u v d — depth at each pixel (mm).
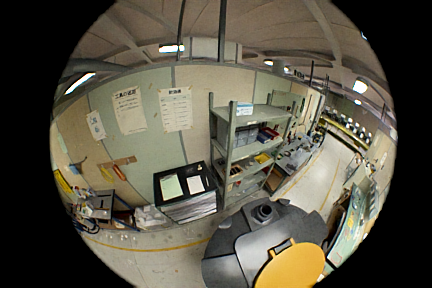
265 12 601
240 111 839
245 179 1608
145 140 856
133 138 779
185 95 848
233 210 1564
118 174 780
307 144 1964
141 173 986
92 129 466
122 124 662
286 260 212
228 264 280
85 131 408
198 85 857
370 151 885
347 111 3606
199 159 1309
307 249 222
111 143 656
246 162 1405
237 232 490
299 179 2061
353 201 531
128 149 791
